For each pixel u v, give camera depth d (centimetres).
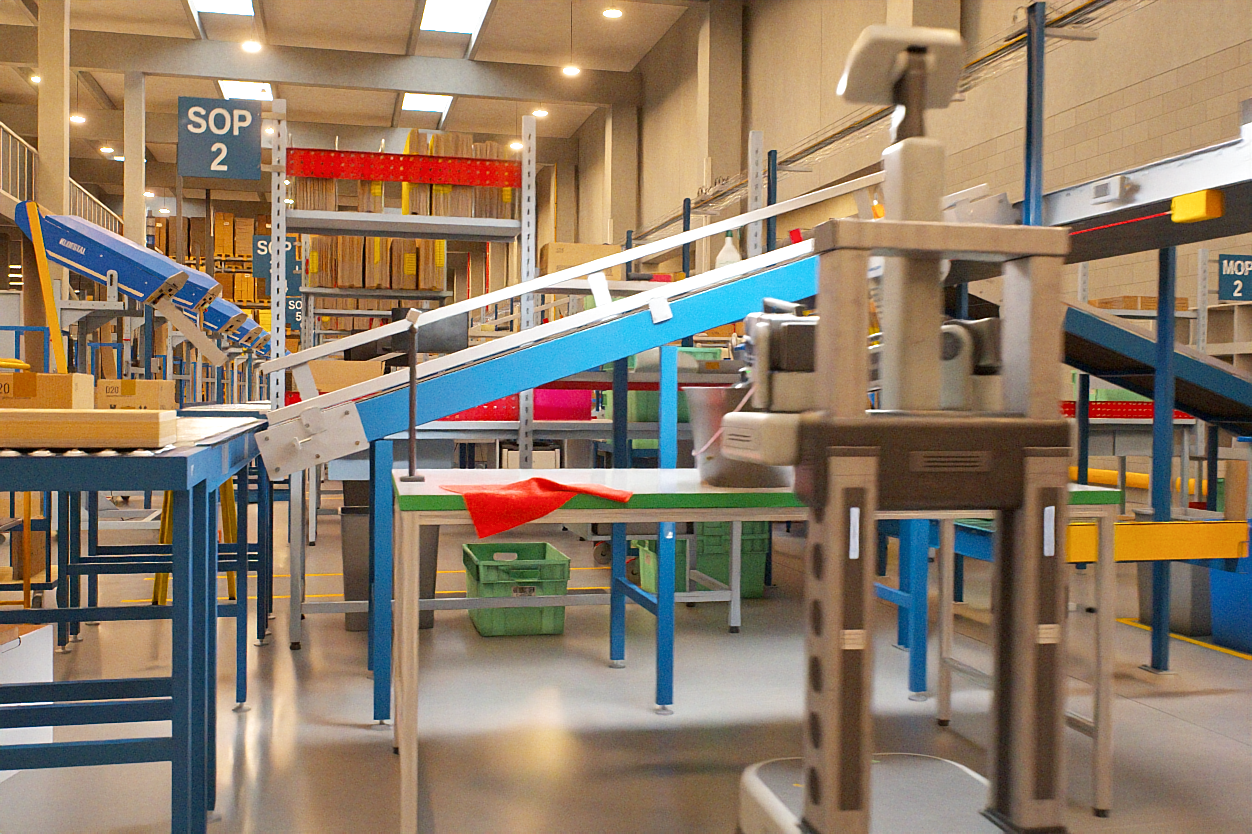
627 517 261.9
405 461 489.9
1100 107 1246.6
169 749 227.8
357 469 485.4
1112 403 759.3
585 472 330.1
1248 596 477.6
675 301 375.6
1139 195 348.8
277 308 456.8
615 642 440.6
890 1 1723.3
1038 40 390.3
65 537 454.1
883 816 212.8
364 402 353.6
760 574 598.4
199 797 256.9
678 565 587.6
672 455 376.2
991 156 1454.0
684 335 376.4
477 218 477.2
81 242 774.8
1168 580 442.7
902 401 210.8
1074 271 1288.7
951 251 199.5
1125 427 767.0
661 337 374.6
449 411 359.5
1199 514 541.8
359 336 416.9
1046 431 202.9
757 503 267.0
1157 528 392.4
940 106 222.9
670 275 490.3
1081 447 690.2
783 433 204.7
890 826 207.9
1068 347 664.3
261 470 470.4
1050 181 1333.2
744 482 280.6
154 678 276.8
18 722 249.1
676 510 264.2
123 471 220.7
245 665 374.7
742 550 595.0
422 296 861.5
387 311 1021.5
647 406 502.2
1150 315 763.3
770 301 261.3
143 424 227.4
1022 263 205.6
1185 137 1121.2
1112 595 287.5
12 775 309.9
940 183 210.7
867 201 464.3
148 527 782.3
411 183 473.4
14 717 248.9
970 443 200.4
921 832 205.2
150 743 227.0
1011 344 209.1
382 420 354.9
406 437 474.7
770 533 632.3
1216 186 314.8
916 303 210.3
